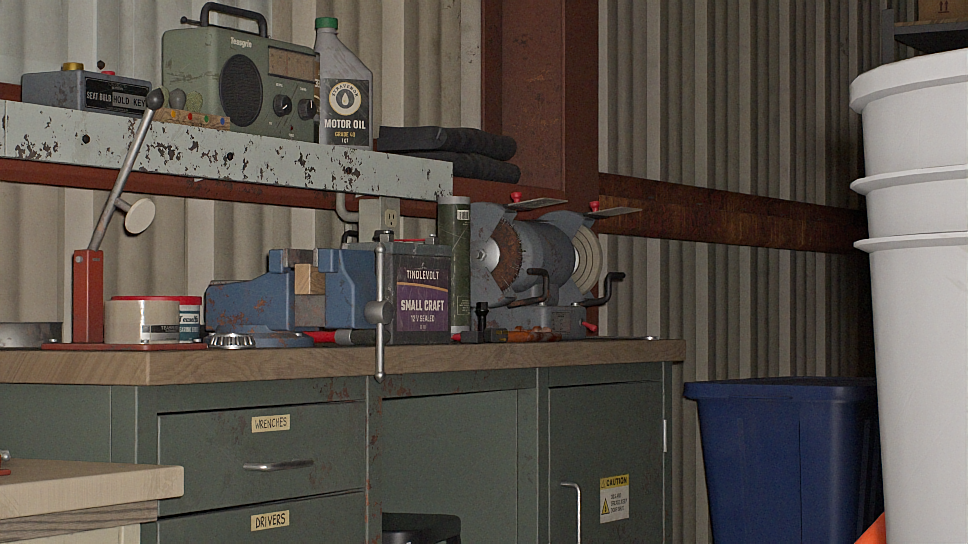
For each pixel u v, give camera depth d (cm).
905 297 84.0
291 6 355.1
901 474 85.5
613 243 464.5
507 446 326.2
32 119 242.2
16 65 287.0
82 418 237.9
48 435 240.4
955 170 79.4
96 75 256.7
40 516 203.6
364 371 272.7
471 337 307.9
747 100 542.2
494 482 327.3
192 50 288.8
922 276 82.6
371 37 372.6
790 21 570.3
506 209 339.7
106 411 236.1
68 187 301.5
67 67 258.3
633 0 476.9
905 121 83.4
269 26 343.1
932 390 82.3
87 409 237.5
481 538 328.3
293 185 291.0
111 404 235.5
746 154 541.8
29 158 241.7
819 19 595.9
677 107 499.0
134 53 310.3
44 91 256.6
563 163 398.2
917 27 568.9
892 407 86.2
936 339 81.8
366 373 273.2
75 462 224.9
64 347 246.4
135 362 232.5
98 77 257.1
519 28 412.5
